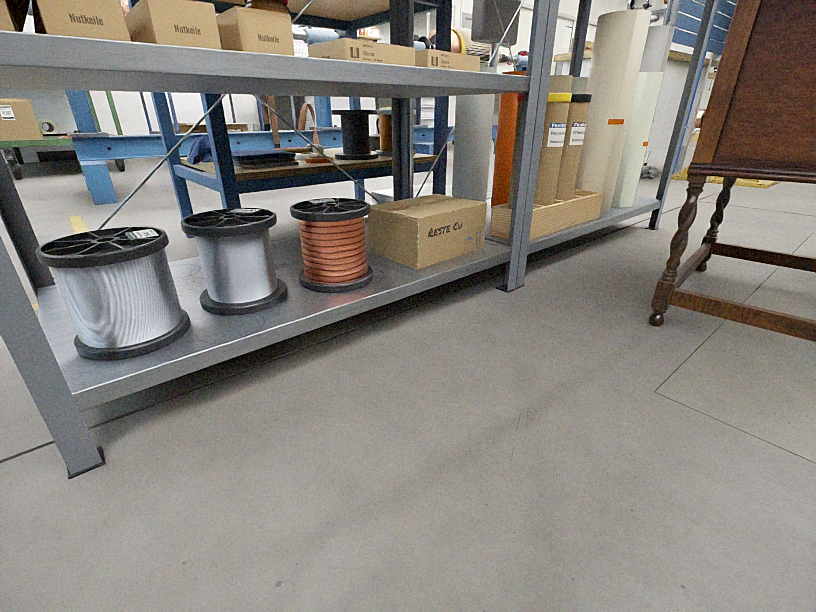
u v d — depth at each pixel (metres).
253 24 0.528
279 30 0.550
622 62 1.239
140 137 2.441
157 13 0.467
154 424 0.642
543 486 0.533
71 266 0.528
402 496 0.520
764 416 0.653
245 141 2.809
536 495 0.520
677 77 2.780
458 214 0.969
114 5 0.445
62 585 0.423
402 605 0.404
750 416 0.654
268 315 0.723
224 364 0.796
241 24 0.519
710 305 0.843
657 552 0.452
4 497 0.521
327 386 0.730
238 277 0.712
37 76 0.504
